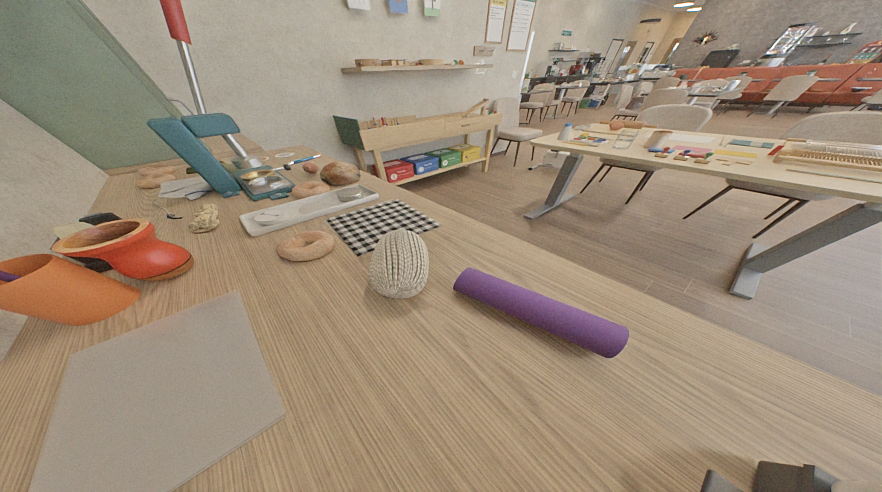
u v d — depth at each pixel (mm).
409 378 214
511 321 259
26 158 480
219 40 1209
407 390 206
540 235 1692
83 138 655
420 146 2421
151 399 206
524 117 5895
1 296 217
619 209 1961
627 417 185
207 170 522
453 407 194
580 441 174
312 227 435
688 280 1295
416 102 2078
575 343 220
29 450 180
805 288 1224
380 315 271
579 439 175
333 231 419
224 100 1362
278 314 277
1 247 318
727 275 1316
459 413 190
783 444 169
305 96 1576
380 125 1748
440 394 202
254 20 1235
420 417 189
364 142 1637
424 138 1920
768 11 6675
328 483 160
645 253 1493
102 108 642
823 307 1127
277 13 1266
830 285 1235
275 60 1379
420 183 2569
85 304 261
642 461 164
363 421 188
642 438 174
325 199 525
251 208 508
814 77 4212
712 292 1222
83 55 576
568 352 228
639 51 10418
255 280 325
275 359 232
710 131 4068
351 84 1690
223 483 162
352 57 1590
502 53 2277
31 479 167
